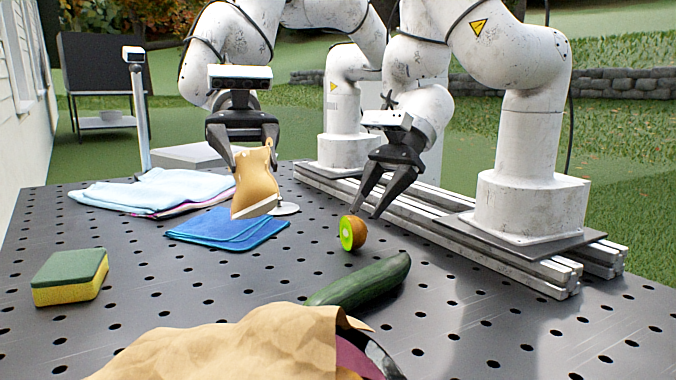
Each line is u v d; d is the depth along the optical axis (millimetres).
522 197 585
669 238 2722
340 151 987
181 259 638
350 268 614
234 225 753
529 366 413
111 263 623
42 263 622
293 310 280
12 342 443
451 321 486
